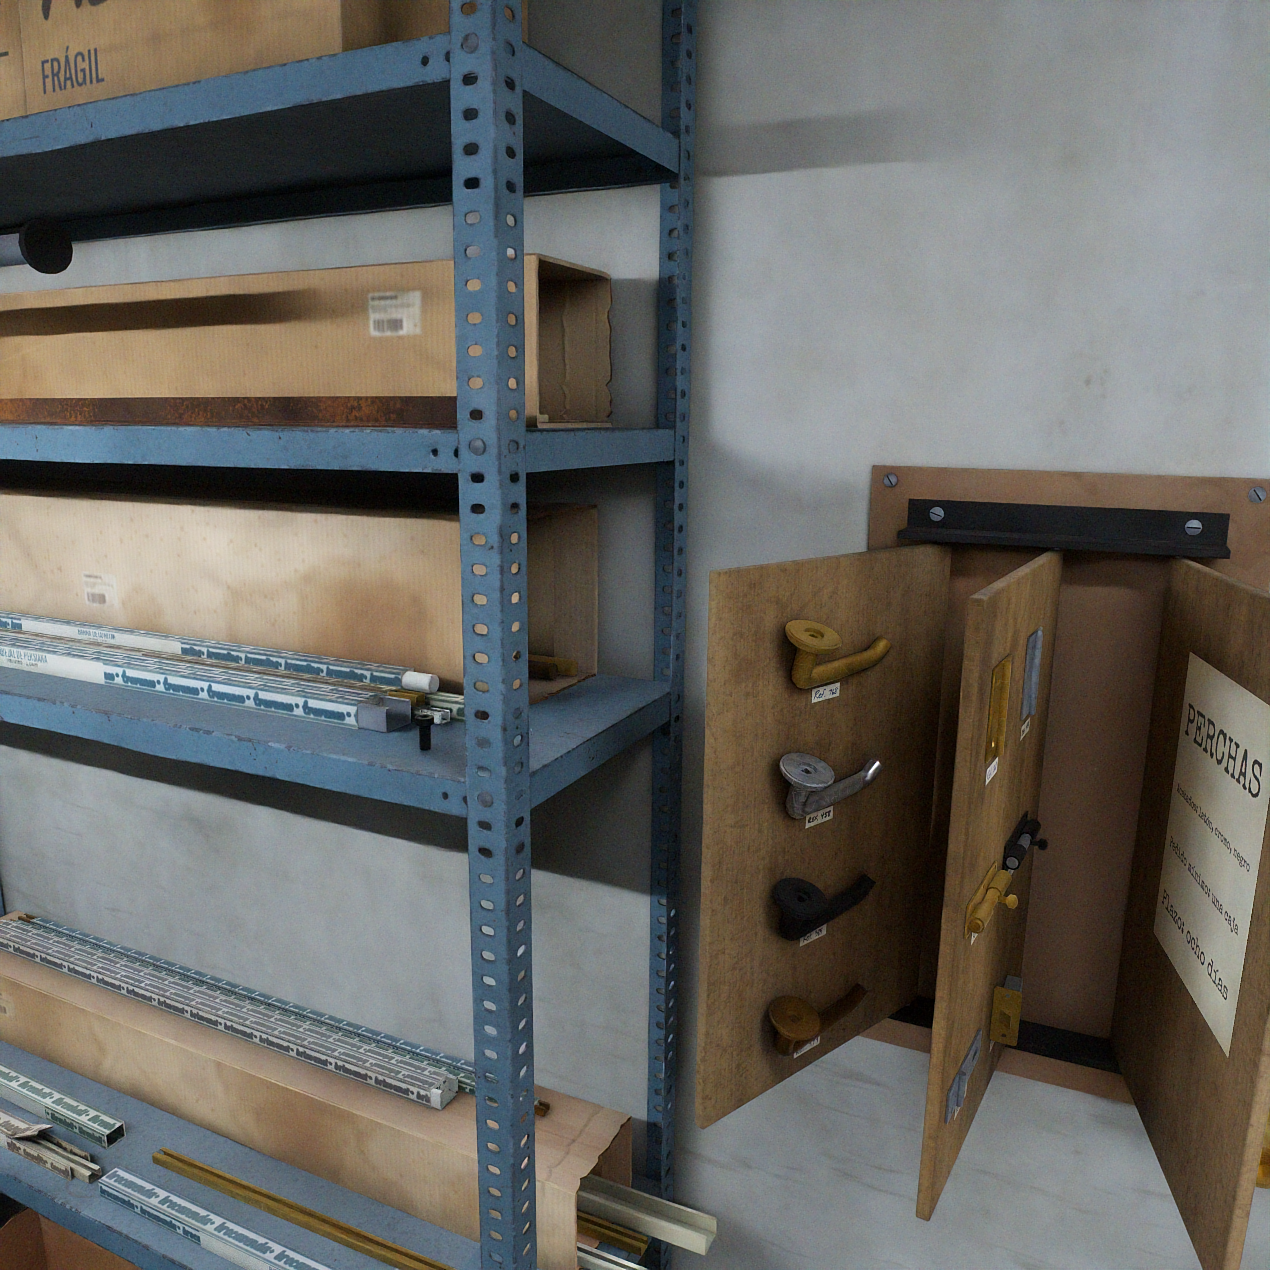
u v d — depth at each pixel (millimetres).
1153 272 941
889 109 1012
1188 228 922
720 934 905
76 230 1515
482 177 775
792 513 1132
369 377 1111
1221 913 787
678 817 1248
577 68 1143
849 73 1022
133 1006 1537
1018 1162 1157
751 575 854
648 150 1004
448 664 1132
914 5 985
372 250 1304
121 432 997
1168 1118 876
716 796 871
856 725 987
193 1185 1351
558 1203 1191
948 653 1082
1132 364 963
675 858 1253
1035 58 949
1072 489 1001
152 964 1632
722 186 1098
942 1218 1211
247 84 856
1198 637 874
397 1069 1356
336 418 1034
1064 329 982
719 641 842
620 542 1229
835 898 1003
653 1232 1269
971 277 1009
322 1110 1339
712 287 1124
